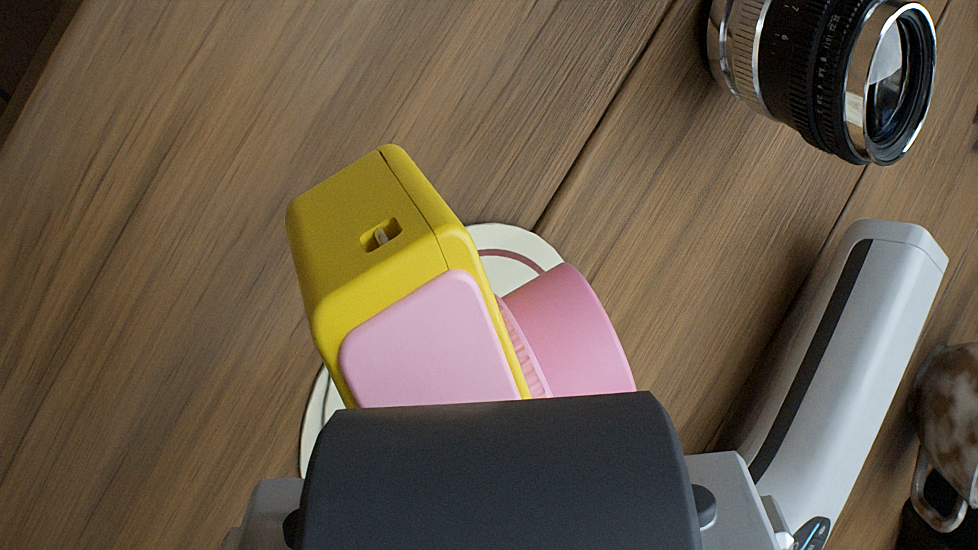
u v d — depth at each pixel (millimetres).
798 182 346
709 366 353
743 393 376
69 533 220
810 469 326
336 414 82
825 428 325
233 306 227
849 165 365
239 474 246
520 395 128
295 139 221
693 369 347
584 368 140
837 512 342
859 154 245
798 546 336
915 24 238
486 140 254
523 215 271
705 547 94
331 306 115
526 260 274
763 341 370
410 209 126
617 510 67
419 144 242
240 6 201
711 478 105
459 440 75
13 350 195
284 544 99
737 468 106
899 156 249
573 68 262
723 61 278
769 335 371
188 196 210
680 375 344
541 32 251
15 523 209
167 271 213
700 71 293
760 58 260
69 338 203
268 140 217
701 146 305
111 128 193
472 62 242
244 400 238
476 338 122
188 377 226
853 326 325
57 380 205
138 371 217
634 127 284
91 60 185
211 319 225
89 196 195
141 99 195
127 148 197
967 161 437
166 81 197
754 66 262
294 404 248
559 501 68
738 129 314
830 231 377
